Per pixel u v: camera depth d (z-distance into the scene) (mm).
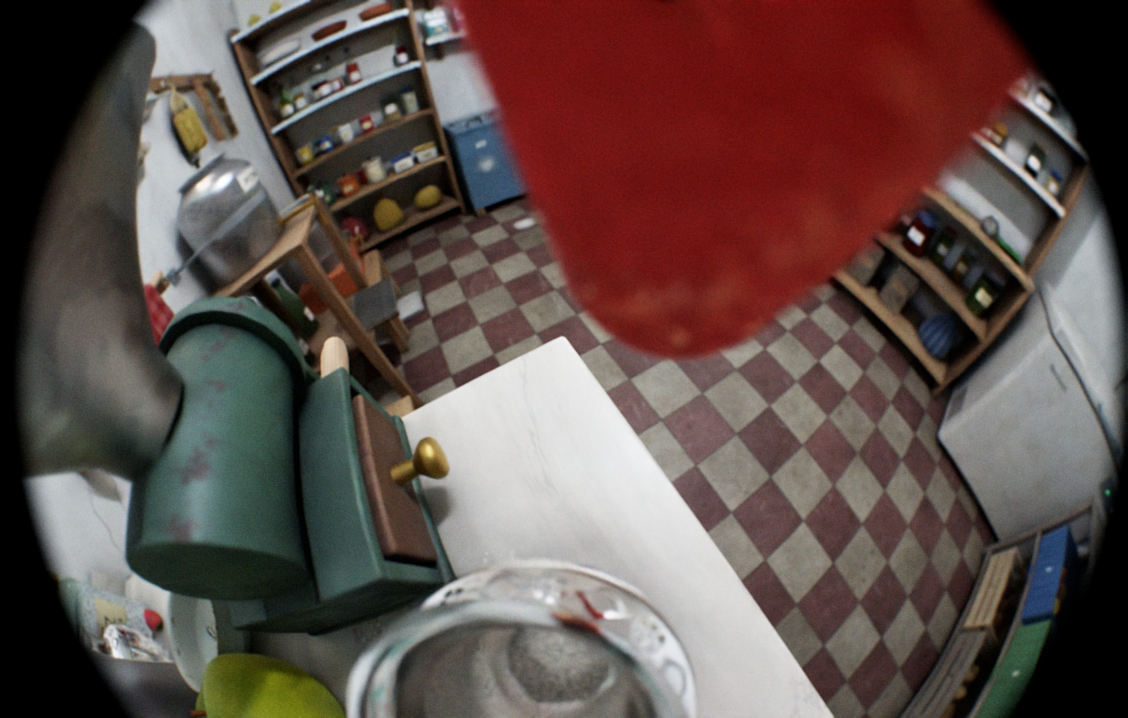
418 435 213
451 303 1560
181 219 349
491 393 229
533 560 102
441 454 164
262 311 110
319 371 864
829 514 844
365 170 1544
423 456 154
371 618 137
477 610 60
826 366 1178
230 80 562
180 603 87
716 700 107
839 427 1016
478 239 1881
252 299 134
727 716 99
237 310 95
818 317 1339
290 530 82
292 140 1236
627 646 54
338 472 122
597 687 118
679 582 150
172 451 51
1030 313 409
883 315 1169
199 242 414
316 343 935
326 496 116
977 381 714
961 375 927
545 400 222
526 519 178
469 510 182
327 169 1521
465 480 194
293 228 636
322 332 964
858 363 1168
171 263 384
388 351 1419
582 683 120
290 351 125
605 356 1299
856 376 1132
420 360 1367
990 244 491
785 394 1128
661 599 146
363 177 1642
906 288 1054
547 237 1815
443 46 1245
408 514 149
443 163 1914
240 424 79
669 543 163
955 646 330
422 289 1655
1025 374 384
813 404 1088
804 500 891
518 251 1758
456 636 70
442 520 179
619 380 1231
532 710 109
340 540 104
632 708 100
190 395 65
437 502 186
